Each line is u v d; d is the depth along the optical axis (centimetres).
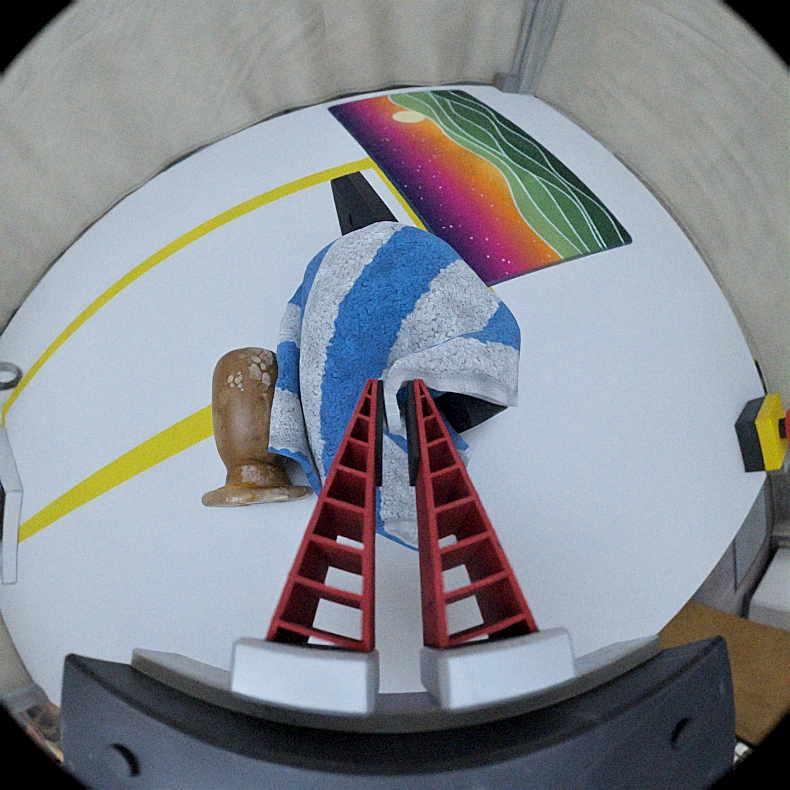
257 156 26.5
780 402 13.8
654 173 25.8
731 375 20.1
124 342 20.3
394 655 14.8
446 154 25.8
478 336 10.7
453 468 7.0
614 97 21.6
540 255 22.2
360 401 8.9
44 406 18.4
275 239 22.6
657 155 23.2
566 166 26.5
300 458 13.1
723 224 19.0
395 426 9.3
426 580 5.8
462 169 25.0
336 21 17.9
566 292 21.5
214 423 14.1
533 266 21.9
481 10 18.5
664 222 25.5
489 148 26.5
